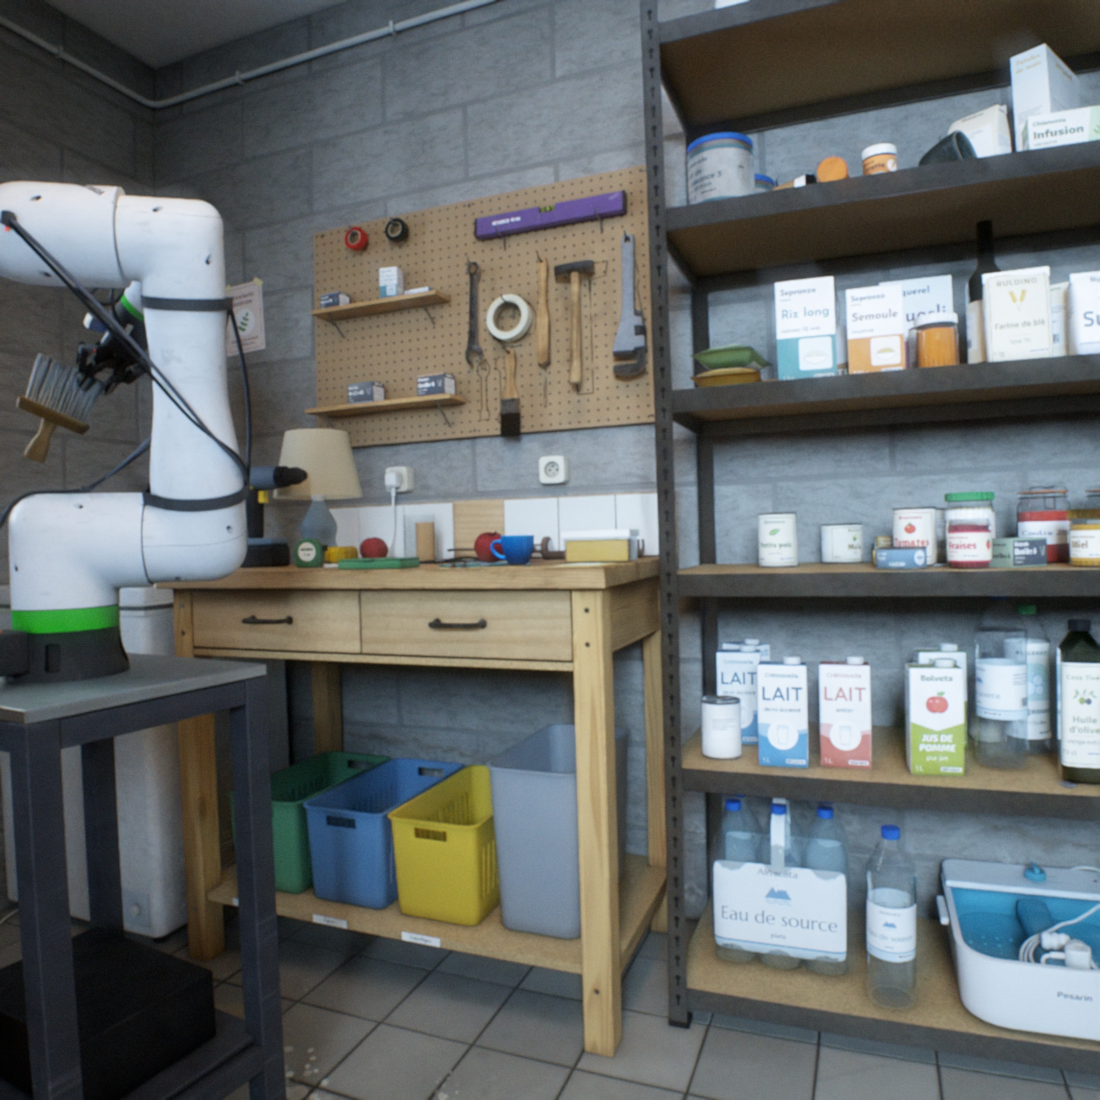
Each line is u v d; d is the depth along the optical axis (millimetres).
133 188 2428
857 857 1743
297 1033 1469
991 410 1621
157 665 1149
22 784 847
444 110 2109
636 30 1907
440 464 2122
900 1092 1256
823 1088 1277
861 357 1387
